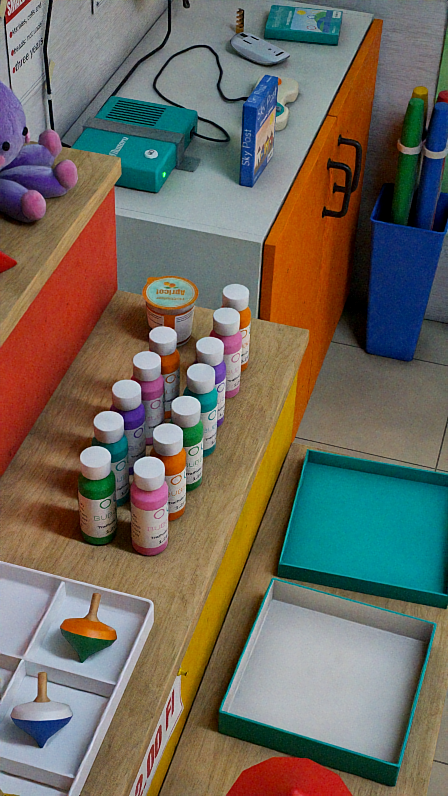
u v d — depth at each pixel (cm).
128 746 109.6
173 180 187.1
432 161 237.0
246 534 148.2
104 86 209.1
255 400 145.2
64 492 132.9
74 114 199.2
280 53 216.0
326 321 248.9
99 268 151.5
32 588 122.2
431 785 191.6
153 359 132.8
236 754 132.1
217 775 130.1
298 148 195.5
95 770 107.7
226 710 135.0
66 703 112.3
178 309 147.4
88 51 199.1
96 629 113.7
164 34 224.9
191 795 128.3
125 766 108.1
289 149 195.1
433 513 159.4
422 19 236.5
